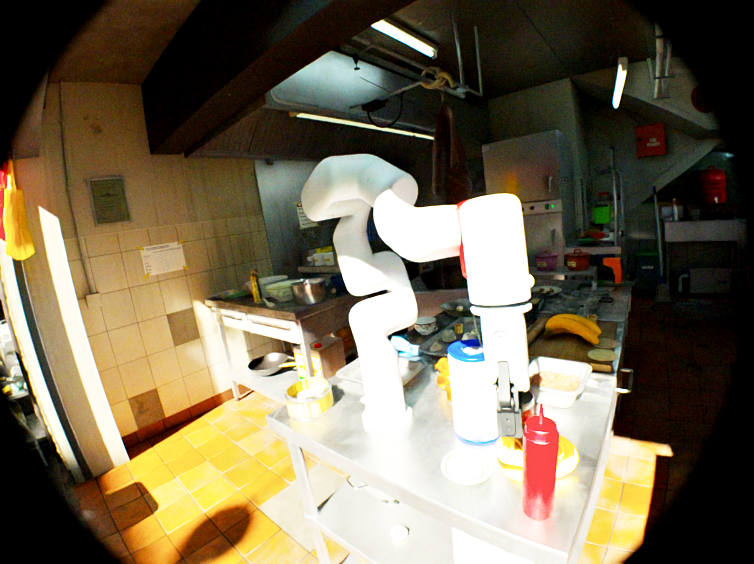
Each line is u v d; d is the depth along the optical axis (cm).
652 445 151.9
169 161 235.2
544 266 185.9
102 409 188.4
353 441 76.5
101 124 199.4
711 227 318.2
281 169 308.3
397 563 79.1
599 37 224.9
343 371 110.5
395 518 93.9
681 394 185.4
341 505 101.5
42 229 165.2
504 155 308.6
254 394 279.1
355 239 77.2
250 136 259.4
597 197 330.2
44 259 166.5
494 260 39.1
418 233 42.8
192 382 249.8
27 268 159.5
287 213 314.0
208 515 152.0
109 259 207.5
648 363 230.9
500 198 38.6
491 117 377.4
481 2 178.9
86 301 194.3
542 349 104.0
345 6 98.2
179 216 242.3
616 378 85.3
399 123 243.3
